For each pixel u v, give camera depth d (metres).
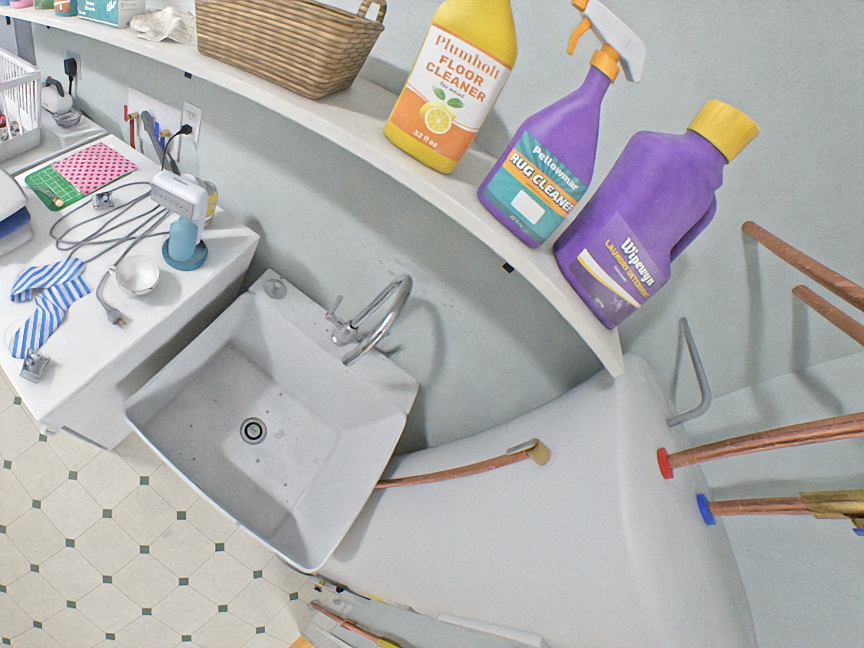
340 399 0.812
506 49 0.176
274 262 0.958
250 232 0.855
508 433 0.366
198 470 0.789
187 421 0.887
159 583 0.833
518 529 0.177
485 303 0.522
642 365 0.152
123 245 0.773
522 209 0.225
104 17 0.528
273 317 0.851
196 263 0.741
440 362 0.674
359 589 0.458
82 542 0.914
